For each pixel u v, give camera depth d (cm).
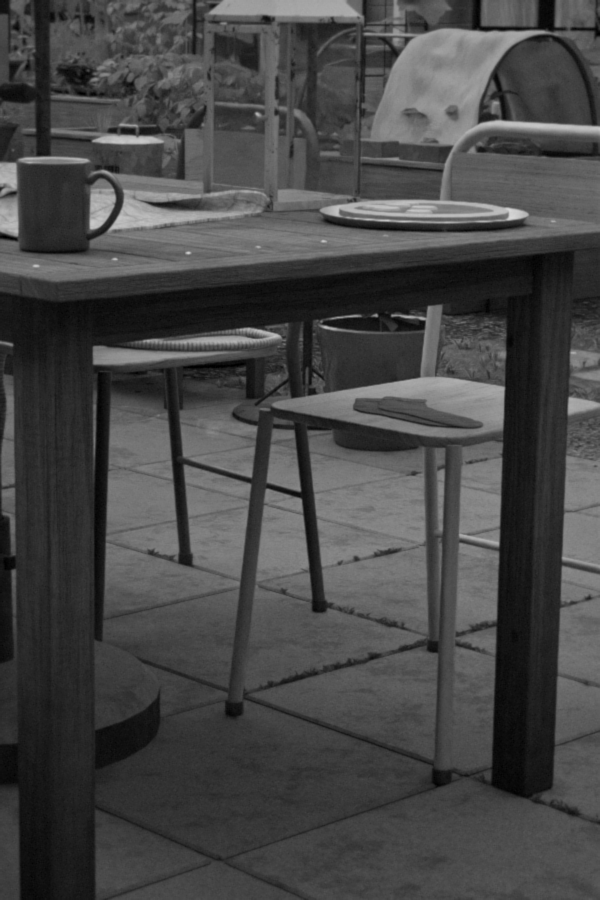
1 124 699.2
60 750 223.7
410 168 727.8
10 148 1243.1
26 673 224.2
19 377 218.4
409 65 758.7
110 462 481.7
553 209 314.6
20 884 230.1
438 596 339.4
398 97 755.3
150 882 251.5
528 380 269.4
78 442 219.0
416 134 749.9
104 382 331.8
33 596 221.5
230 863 257.3
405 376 492.4
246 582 306.3
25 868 229.0
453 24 1628.1
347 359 492.2
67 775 224.9
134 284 211.8
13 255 225.5
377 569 392.8
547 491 272.5
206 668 332.5
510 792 281.0
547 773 281.6
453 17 1626.5
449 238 248.9
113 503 441.6
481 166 321.3
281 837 265.5
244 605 307.0
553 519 274.2
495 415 295.6
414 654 341.0
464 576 389.0
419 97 754.5
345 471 475.6
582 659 339.7
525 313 268.4
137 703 294.8
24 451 219.4
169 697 317.9
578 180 310.4
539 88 777.7
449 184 325.0
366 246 239.2
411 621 359.7
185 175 377.3
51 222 226.6
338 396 308.4
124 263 219.9
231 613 362.9
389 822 270.4
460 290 258.0
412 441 282.2
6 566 293.8
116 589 376.7
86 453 219.9
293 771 287.9
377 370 490.7
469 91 744.0
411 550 407.1
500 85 796.7
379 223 256.9
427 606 341.0
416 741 300.3
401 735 302.7
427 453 331.9
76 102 1193.2
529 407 269.9
